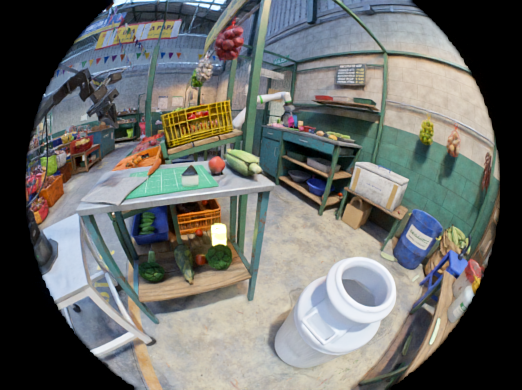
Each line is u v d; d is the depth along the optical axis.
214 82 6.658
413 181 1.290
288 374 0.405
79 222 0.380
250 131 0.790
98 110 0.250
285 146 2.373
